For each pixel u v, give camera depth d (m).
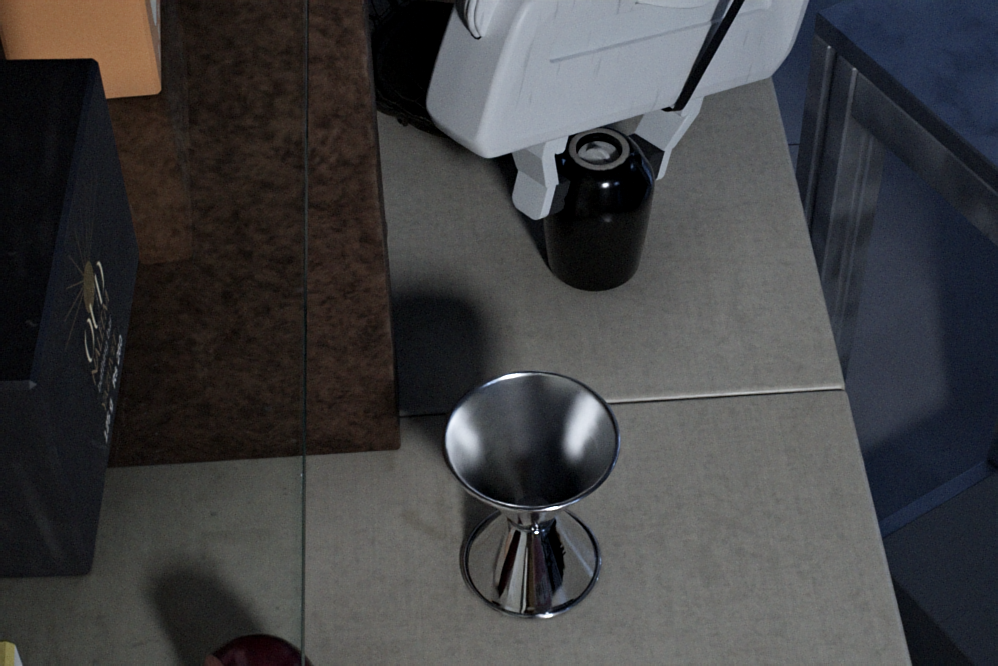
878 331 2.015
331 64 0.661
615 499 0.801
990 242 2.106
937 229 2.118
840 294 1.327
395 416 0.799
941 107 1.113
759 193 0.925
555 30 0.752
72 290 0.390
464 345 0.856
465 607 0.764
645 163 0.846
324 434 0.803
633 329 0.865
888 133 1.159
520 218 0.911
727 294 0.880
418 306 0.872
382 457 0.813
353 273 0.735
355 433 0.804
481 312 0.870
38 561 0.397
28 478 0.377
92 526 0.404
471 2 0.734
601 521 0.793
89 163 0.409
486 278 0.884
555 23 0.749
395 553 0.780
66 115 0.407
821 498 0.803
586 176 0.831
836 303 1.336
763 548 0.786
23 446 0.370
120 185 0.442
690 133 0.953
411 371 0.846
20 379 0.358
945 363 1.987
